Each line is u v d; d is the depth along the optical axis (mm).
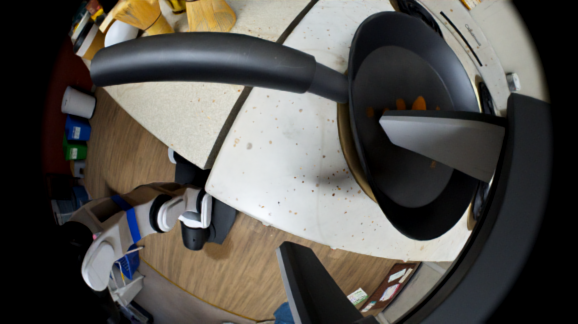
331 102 157
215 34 59
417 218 126
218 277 931
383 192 139
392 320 836
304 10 170
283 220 145
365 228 155
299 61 75
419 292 874
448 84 158
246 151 145
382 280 1102
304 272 51
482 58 187
